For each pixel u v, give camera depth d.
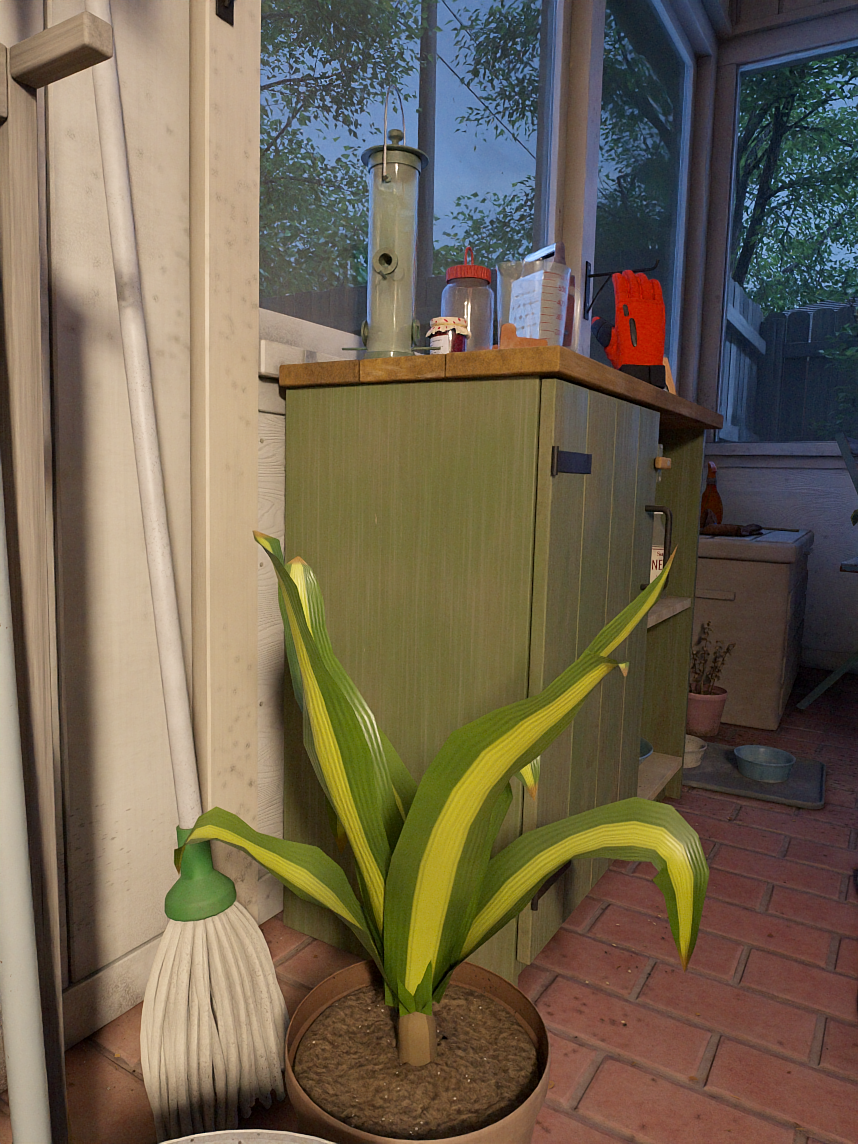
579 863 1.052
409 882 0.545
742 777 1.758
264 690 1.109
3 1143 0.746
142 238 0.875
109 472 0.865
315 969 1.034
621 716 1.160
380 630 0.997
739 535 2.187
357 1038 0.663
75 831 0.865
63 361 0.807
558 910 0.997
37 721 0.543
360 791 0.537
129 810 0.925
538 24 1.811
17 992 0.485
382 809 0.669
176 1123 0.712
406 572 0.969
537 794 0.903
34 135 0.506
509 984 0.708
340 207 1.263
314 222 1.214
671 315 2.950
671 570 1.603
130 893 0.936
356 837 0.560
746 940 1.127
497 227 1.722
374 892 0.585
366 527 0.995
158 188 0.887
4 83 0.487
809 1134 0.787
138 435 0.757
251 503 1.022
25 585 0.528
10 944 0.482
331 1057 0.640
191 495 0.972
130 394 0.758
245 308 0.984
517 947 0.933
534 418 0.863
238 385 0.985
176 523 0.950
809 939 1.133
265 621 1.099
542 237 1.924
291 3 1.131
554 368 0.830
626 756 1.200
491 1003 0.707
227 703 1.014
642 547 1.180
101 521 0.861
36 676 0.540
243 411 0.996
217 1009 0.761
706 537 2.159
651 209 2.641
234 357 0.975
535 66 1.816
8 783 0.476
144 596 0.919
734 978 1.041
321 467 1.025
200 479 0.961
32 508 0.528
